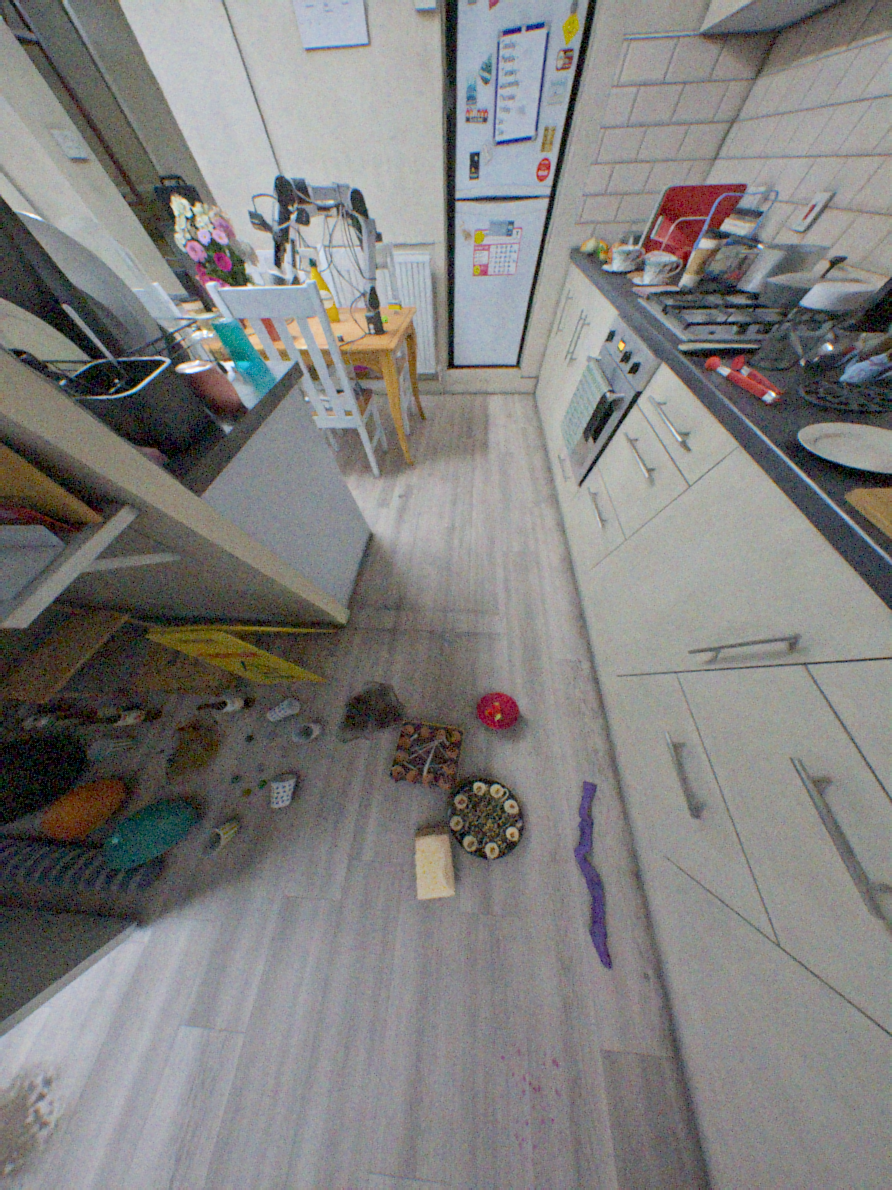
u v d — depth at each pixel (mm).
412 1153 586
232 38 1161
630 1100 613
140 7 1115
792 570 481
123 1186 574
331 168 1453
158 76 1242
